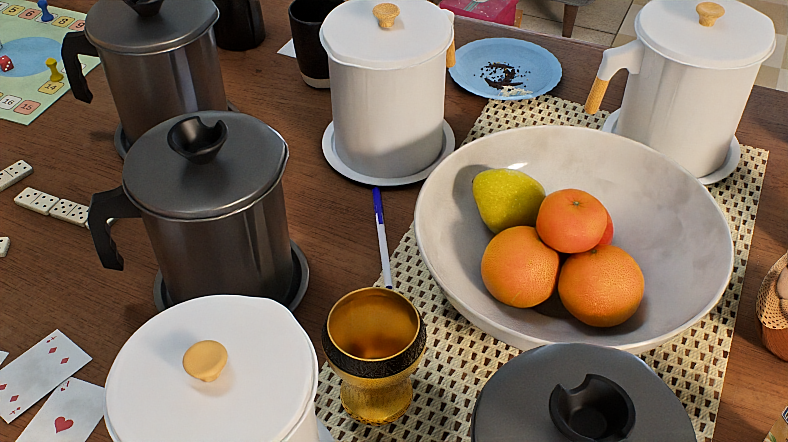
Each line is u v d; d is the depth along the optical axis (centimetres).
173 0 87.6
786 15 258.8
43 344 75.4
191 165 67.8
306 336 55.7
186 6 86.7
